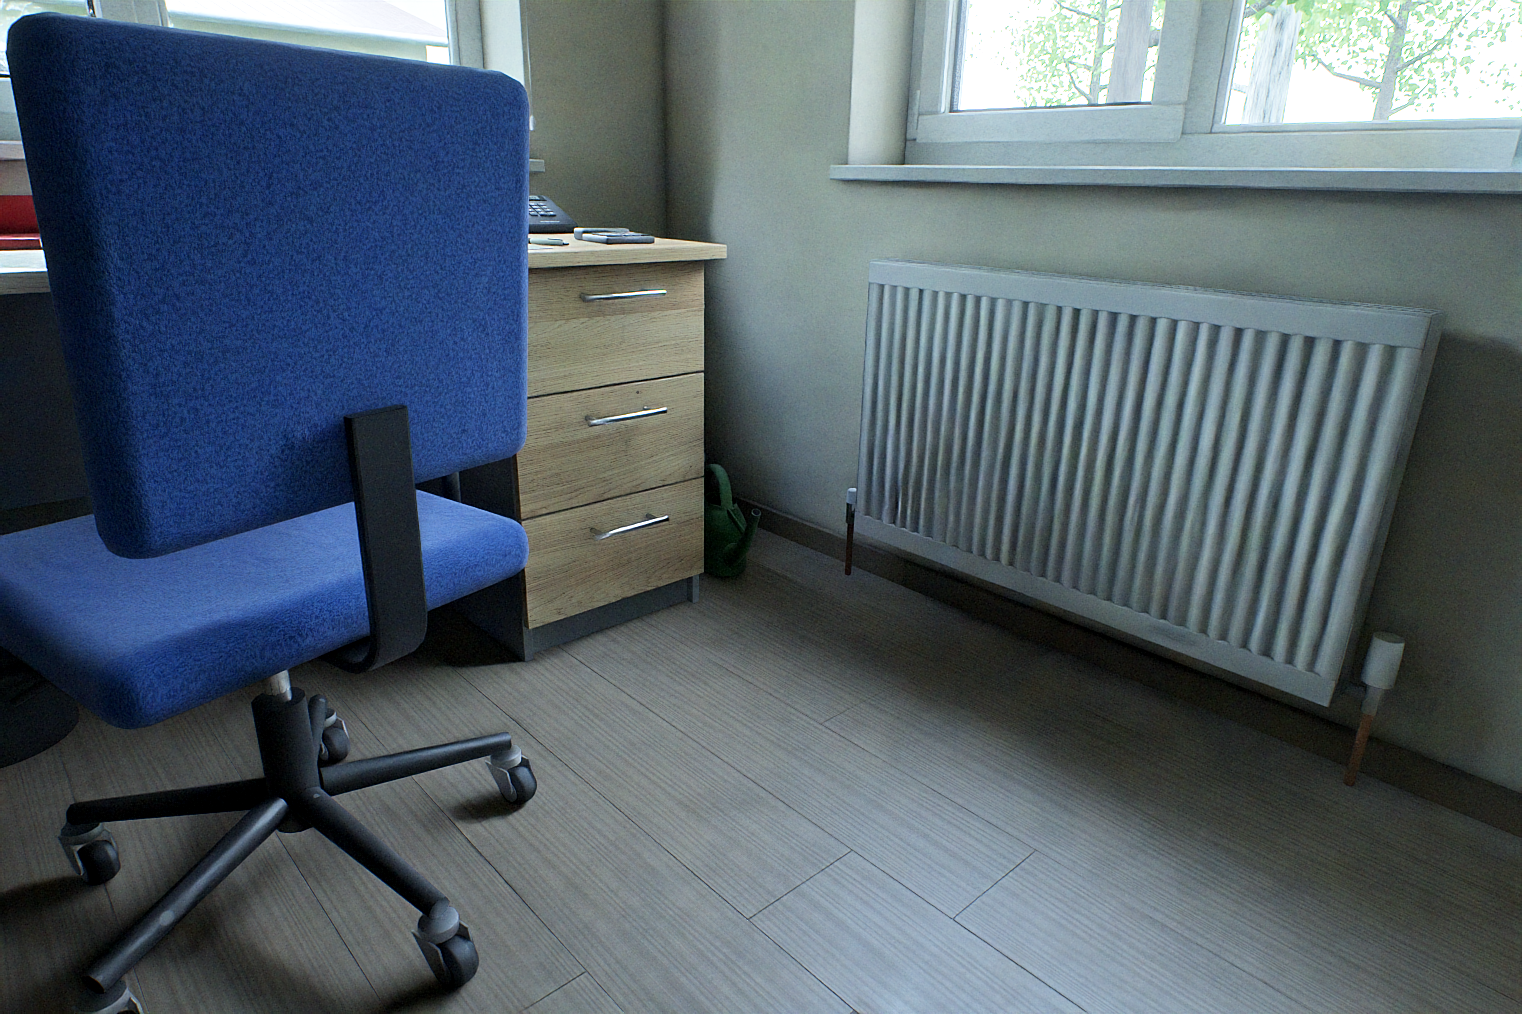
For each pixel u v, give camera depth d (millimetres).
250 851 1090
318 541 1035
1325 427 1330
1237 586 1471
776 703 1629
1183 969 1093
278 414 792
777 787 1404
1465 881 1244
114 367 679
